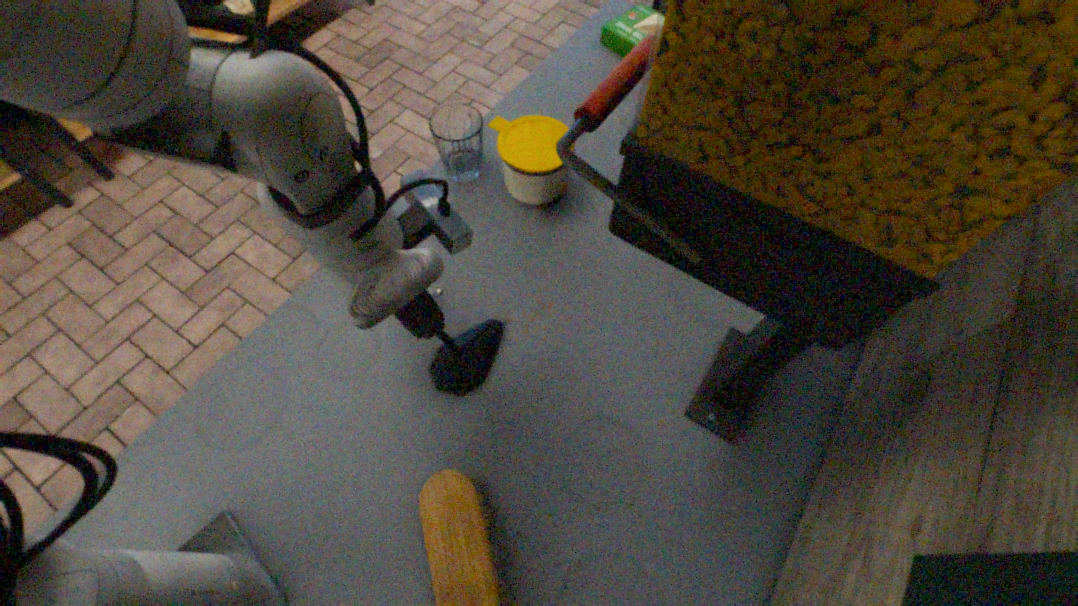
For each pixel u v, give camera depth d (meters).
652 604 0.505
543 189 0.727
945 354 0.443
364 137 0.302
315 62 0.258
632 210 0.341
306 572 0.515
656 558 0.526
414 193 0.455
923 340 0.495
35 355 1.521
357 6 2.464
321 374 0.623
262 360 0.631
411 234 0.446
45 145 1.962
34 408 1.440
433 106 2.108
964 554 0.287
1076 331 0.315
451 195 0.772
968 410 0.370
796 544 0.506
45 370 1.502
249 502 0.547
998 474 0.309
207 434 0.584
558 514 0.546
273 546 0.526
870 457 0.466
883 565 0.361
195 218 1.792
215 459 0.570
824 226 0.281
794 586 0.463
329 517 0.541
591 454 0.579
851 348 0.651
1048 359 0.324
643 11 0.966
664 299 0.684
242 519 0.539
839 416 0.606
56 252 1.711
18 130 2.002
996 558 0.266
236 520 0.536
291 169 0.250
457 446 0.581
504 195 0.773
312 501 0.549
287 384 0.616
